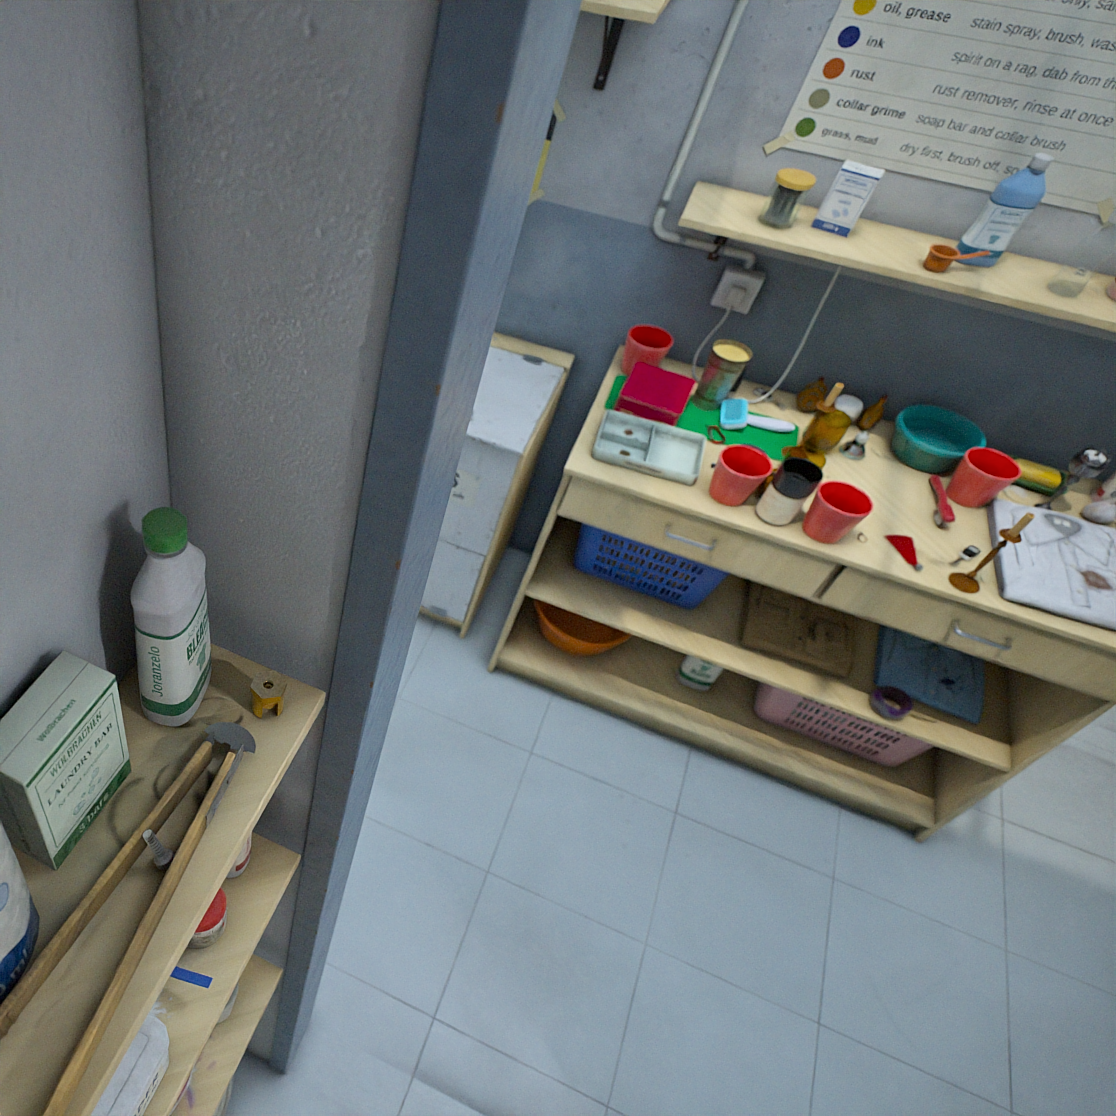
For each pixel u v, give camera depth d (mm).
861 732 2288
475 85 397
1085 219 1709
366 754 912
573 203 2108
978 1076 1953
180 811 680
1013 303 1690
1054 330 1854
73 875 645
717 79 1817
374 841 2258
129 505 650
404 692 2556
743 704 2464
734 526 1886
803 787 2400
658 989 2048
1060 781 2441
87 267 492
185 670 677
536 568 2377
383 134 435
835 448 2050
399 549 624
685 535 1963
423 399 527
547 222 2166
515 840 2273
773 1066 1951
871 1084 1935
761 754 2362
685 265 2091
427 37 397
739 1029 1998
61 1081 535
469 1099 1888
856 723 2271
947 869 2264
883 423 2117
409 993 2023
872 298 1964
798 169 1787
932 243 1809
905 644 2223
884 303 1960
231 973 929
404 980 2041
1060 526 1868
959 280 1717
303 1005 1552
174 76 463
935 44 1632
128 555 680
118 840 662
